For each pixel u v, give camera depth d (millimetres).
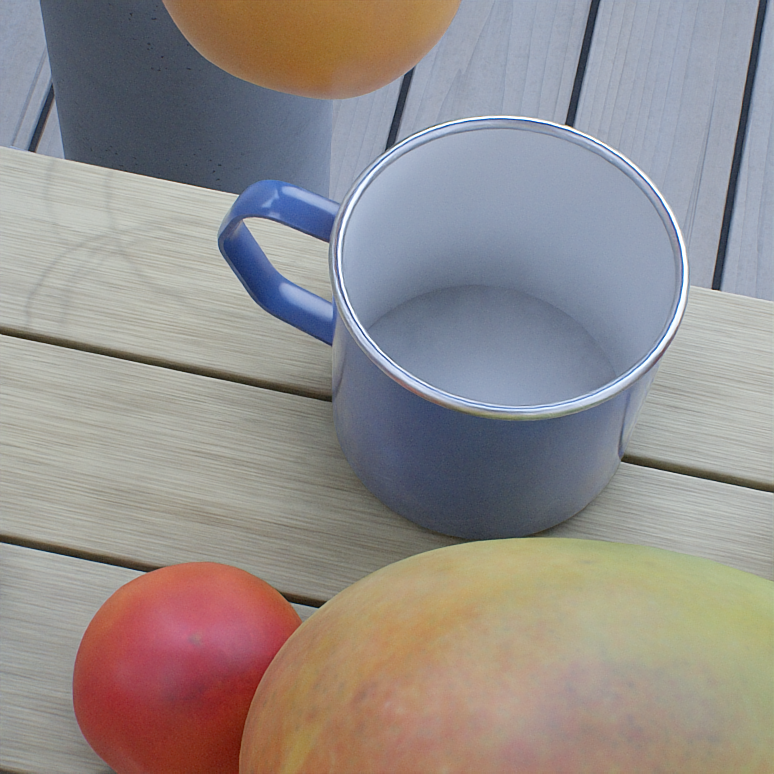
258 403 558
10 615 525
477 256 562
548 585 422
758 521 548
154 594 478
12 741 509
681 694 404
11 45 1530
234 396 558
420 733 400
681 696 404
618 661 407
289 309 547
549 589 421
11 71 1518
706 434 560
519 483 507
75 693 485
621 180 511
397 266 551
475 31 1558
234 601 478
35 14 1544
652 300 520
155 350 564
